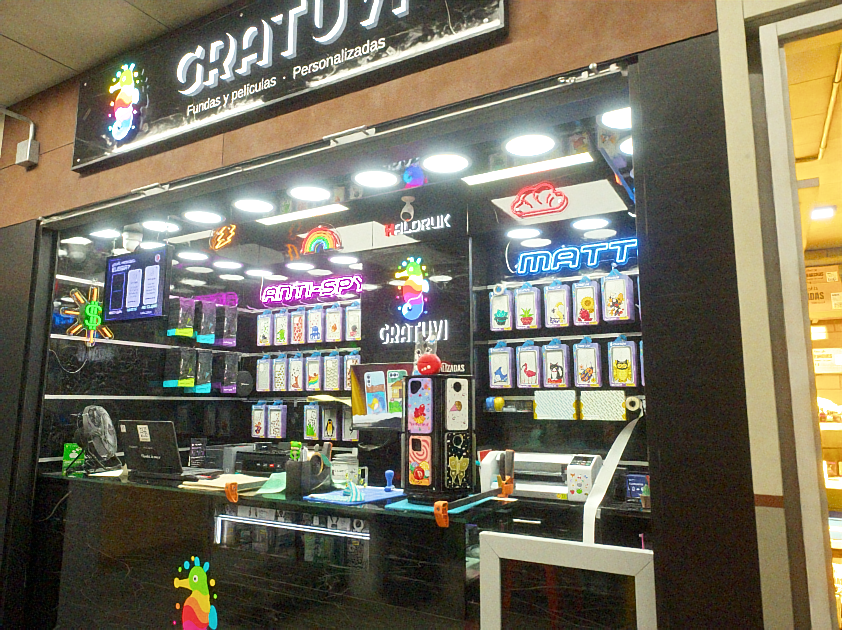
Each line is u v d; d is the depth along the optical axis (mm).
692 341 1222
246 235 3604
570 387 2828
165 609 2050
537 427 2882
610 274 2676
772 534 1111
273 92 1888
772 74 1213
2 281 2659
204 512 2018
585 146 1958
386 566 1644
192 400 3482
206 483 2098
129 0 2097
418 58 1634
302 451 1978
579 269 2880
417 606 1582
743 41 1248
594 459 2553
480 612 1511
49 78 2602
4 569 2379
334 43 1783
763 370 1153
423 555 1593
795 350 1131
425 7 1630
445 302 2984
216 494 1984
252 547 1931
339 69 1759
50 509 2459
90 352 2975
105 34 2290
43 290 2583
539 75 1469
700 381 1205
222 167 2019
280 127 1899
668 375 1237
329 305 3623
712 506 1166
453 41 1567
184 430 3420
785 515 1182
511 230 2890
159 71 2209
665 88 1316
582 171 2721
